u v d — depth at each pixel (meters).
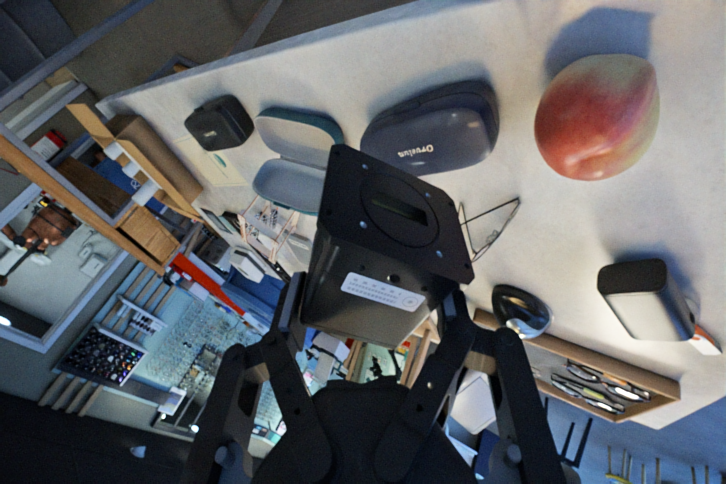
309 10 1.117
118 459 2.836
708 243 0.273
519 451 0.093
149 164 0.689
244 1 1.226
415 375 0.727
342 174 0.138
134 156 0.702
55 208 3.441
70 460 2.392
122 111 0.758
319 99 0.388
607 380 0.543
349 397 0.115
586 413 2.711
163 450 3.575
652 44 0.194
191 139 0.674
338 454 0.101
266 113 0.431
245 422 0.130
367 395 0.115
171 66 1.691
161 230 1.520
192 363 4.123
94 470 2.474
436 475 0.093
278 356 0.132
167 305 3.732
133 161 0.753
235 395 0.124
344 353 2.428
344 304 0.141
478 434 5.901
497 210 0.379
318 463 0.094
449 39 0.258
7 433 2.189
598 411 0.634
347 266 0.122
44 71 0.841
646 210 0.281
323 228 0.113
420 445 0.093
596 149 0.192
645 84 0.172
